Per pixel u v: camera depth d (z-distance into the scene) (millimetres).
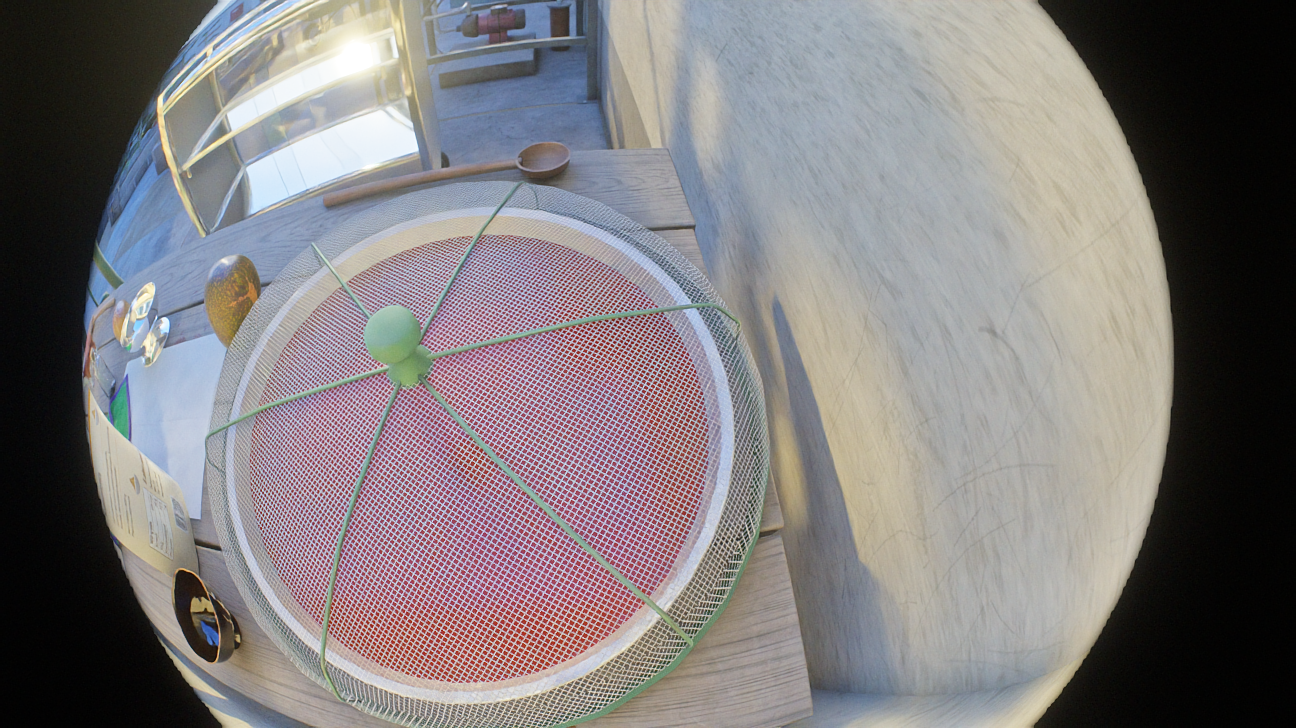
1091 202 107
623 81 1302
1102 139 80
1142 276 79
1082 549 116
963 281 218
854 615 346
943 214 224
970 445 221
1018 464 179
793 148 397
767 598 284
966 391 224
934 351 252
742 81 475
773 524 312
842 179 329
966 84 170
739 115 506
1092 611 86
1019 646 143
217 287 315
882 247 294
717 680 254
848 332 356
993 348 199
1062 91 97
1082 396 132
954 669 198
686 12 610
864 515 342
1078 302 131
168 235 1596
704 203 699
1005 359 190
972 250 206
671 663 247
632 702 245
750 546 289
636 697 248
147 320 315
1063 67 84
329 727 202
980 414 212
